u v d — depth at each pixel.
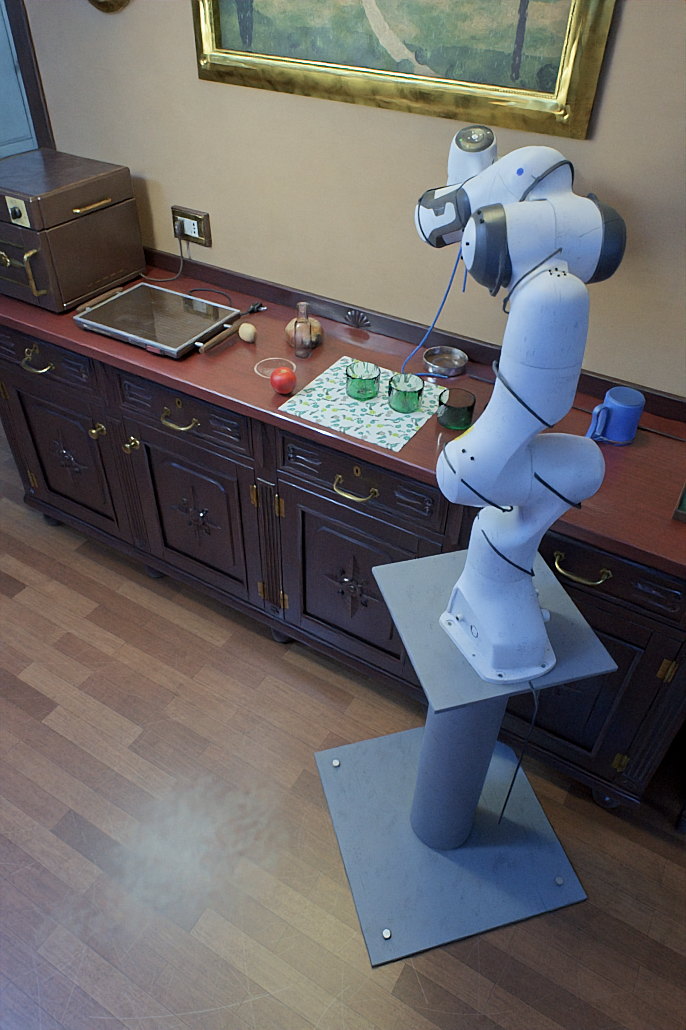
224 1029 1.501
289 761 1.967
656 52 1.326
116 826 1.820
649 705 1.579
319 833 1.818
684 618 1.397
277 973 1.581
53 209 1.842
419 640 1.274
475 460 1.047
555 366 0.948
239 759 1.968
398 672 2.005
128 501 2.245
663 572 1.370
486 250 0.945
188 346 1.816
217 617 2.351
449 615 1.307
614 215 0.950
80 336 1.905
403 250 1.816
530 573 1.189
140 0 1.811
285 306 2.072
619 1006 1.548
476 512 1.530
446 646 1.265
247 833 1.814
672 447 1.578
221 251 2.126
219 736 2.020
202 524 2.100
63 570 2.496
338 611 1.996
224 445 1.845
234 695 2.124
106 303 1.978
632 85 1.373
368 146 1.713
